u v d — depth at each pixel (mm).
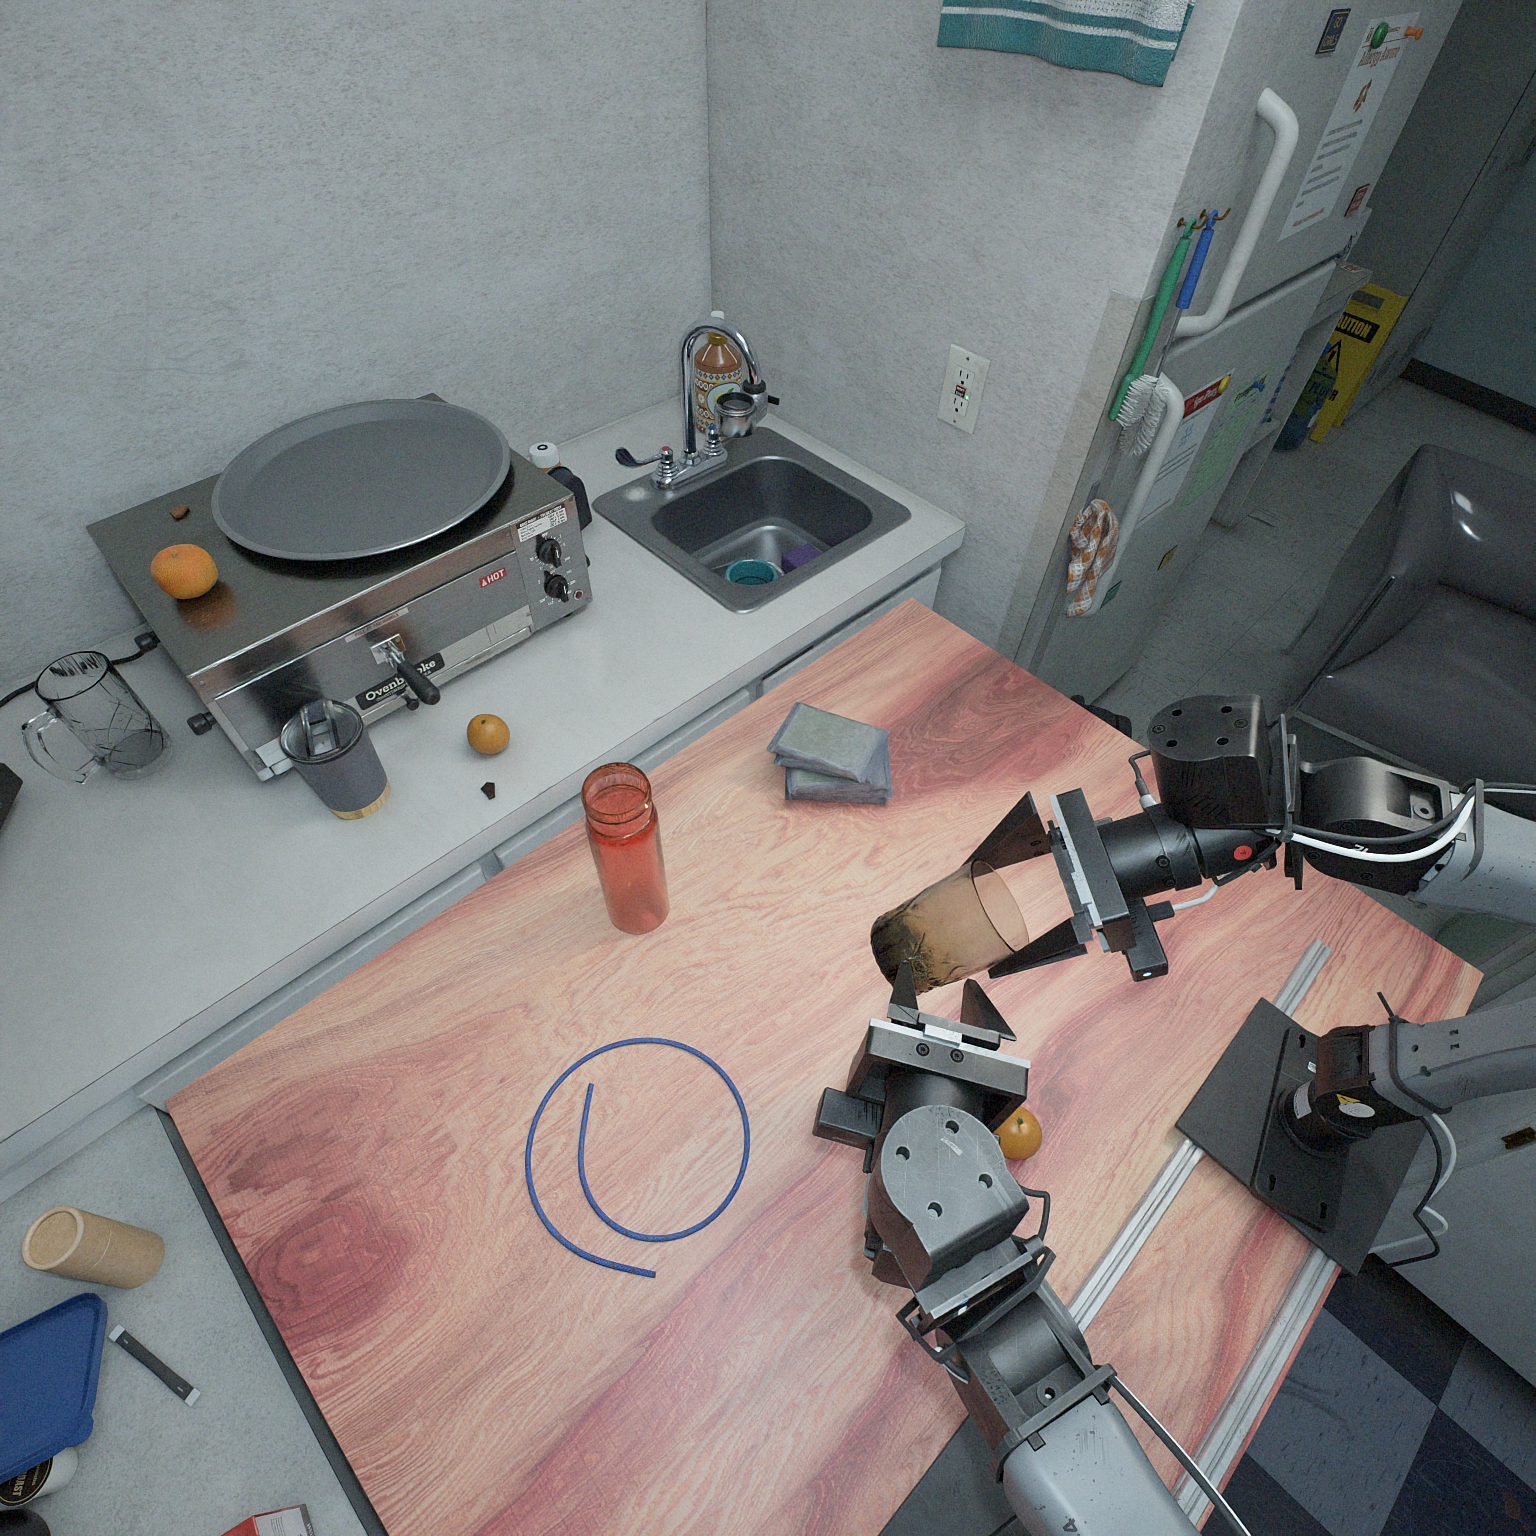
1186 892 952
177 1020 779
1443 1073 591
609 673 1095
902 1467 615
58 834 906
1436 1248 694
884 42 997
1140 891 542
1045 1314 390
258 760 917
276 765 940
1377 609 1698
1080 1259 710
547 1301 677
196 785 956
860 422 1385
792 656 1252
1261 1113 768
